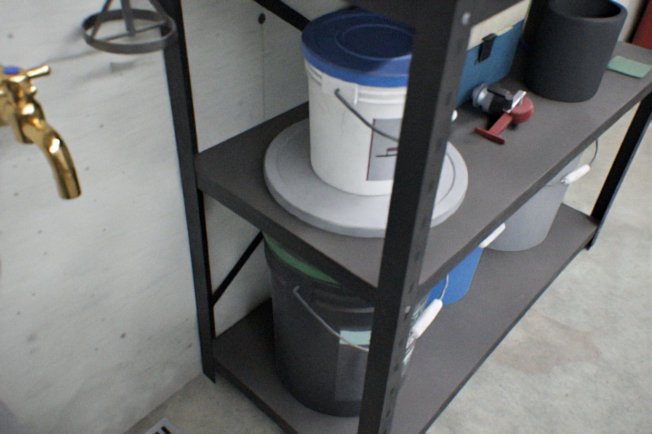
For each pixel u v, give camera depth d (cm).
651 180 188.4
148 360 109.1
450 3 49.6
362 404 87.0
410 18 53.0
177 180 94.1
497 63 114.2
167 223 96.7
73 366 95.9
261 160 93.2
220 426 115.2
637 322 142.7
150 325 105.1
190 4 81.8
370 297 75.0
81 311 91.8
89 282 90.3
